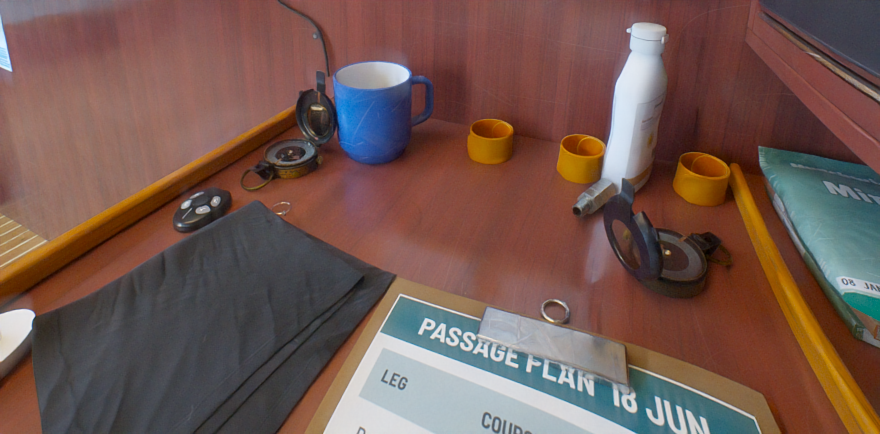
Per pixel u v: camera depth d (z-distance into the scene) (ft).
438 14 1.749
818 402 0.723
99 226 1.018
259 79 2.253
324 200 1.270
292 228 1.107
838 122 0.707
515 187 1.352
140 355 0.758
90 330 0.802
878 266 0.819
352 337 0.818
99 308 0.838
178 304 0.859
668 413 0.675
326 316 0.852
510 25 1.636
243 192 1.282
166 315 0.833
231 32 2.277
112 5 2.768
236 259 0.993
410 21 1.807
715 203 1.203
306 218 1.184
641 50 1.228
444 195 1.313
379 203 1.268
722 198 1.215
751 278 0.947
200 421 0.662
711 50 1.360
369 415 0.666
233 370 0.733
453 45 1.748
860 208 0.971
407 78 1.580
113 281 0.892
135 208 1.102
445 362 0.755
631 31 1.279
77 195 3.667
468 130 1.732
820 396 0.732
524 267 1.013
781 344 0.804
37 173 3.962
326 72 2.011
